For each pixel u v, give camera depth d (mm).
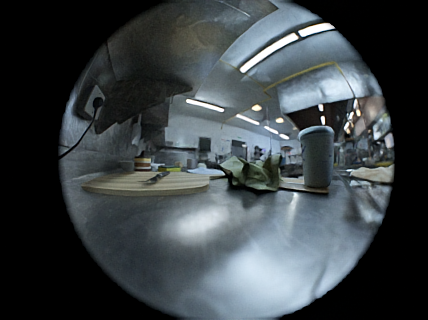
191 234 58
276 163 198
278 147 7471
